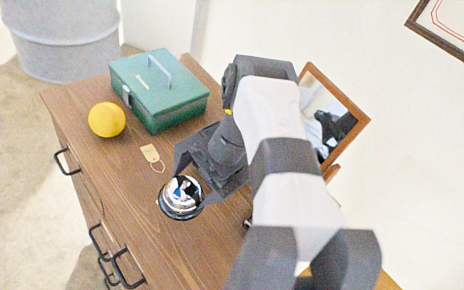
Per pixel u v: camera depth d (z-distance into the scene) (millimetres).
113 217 585
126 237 565
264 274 195
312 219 219
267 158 255
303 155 259
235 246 595
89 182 697
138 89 708
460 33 461
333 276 220
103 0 1671
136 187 633
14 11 1564
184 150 501
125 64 755
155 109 679
